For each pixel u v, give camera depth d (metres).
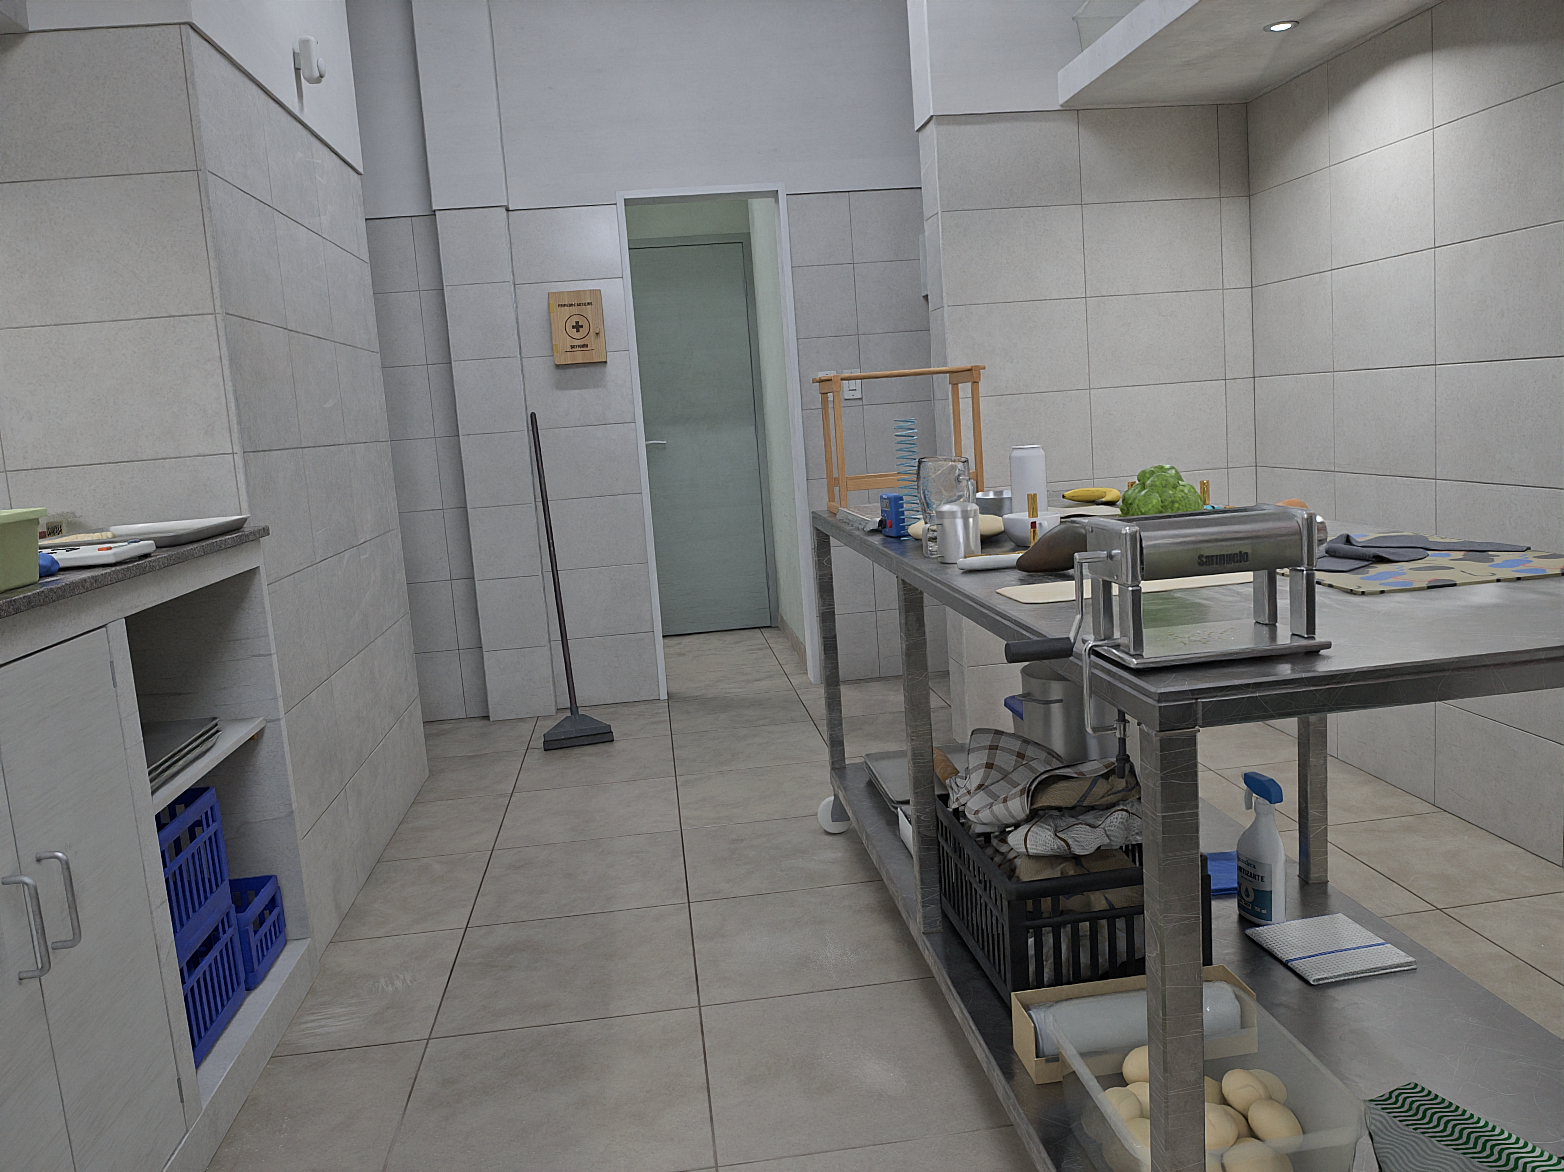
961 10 3.580
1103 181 3.707
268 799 2.532
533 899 2.947
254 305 2.630
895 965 2.461
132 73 2.348
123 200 2.376
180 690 2.482
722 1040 2.214
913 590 2.103
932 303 3.841
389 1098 2.093
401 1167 1.889
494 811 3.656
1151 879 1.097
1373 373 3.211
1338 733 3.537
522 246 4.677
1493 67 2.654
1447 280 2.880
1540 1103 1.535
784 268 4.792
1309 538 1.138
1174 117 3.707
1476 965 2.267
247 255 2.609
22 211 2.356
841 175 4.775
